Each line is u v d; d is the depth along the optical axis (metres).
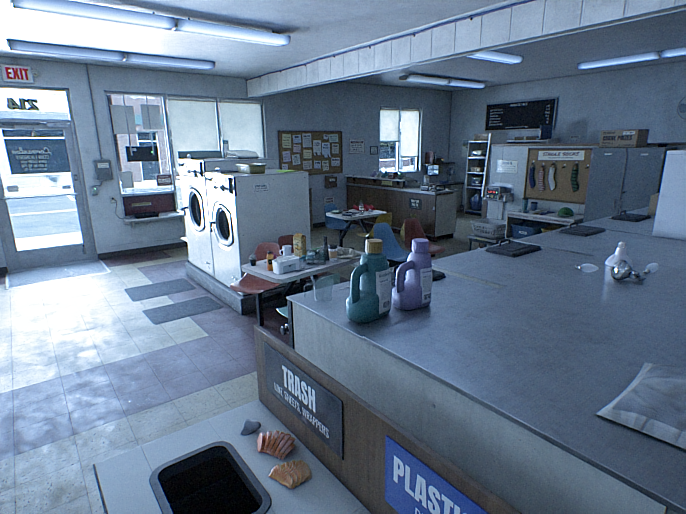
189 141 7.605
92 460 2.573
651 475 0.689
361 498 1.070
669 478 0.683
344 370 1.322
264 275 3.622
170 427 2.857
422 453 0.856
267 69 7.096
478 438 0.931
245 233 4.589
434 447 1.048
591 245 2.228
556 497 0.803
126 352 3.896
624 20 3.256
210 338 4.150
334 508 1.060
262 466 1.200
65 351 3.935
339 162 9.548
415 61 4.727
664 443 0.760
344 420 1.073
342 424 1.079
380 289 1.310
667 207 2.277
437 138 11.298
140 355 3.837
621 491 0.706
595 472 0.735
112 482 1.153
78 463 2.551
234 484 1.441
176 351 3.900
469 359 1.055
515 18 3.769
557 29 3.510
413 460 0.875
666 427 0.764
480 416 0.916
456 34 4.267
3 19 4.199
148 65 6.644
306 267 3.808
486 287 1.613
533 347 1.112
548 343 1.133
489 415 0.896
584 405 0.869
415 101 10.573
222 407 3.063
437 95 10.986
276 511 1.054
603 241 2.311
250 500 1.484
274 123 8.449
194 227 5.647
